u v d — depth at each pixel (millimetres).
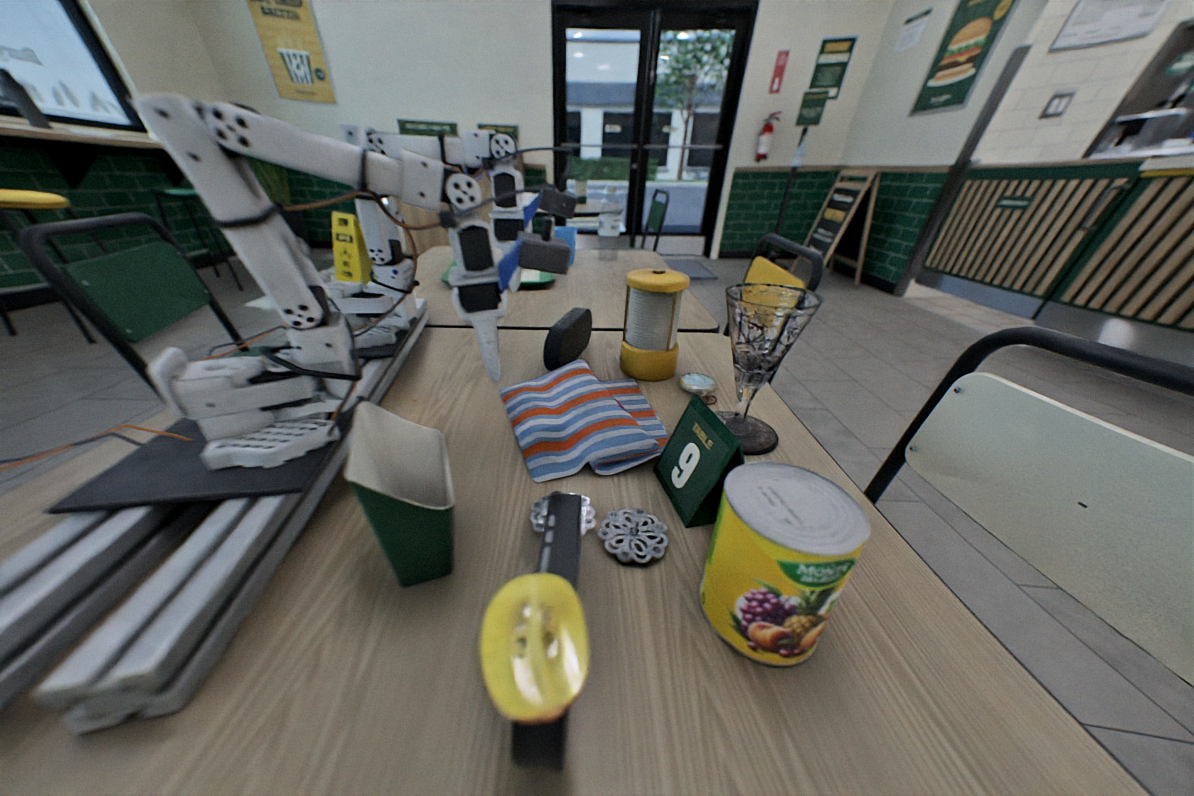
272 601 304
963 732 251
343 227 3187
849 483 422
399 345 589
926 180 3410
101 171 3243
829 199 3980
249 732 242
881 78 3990
